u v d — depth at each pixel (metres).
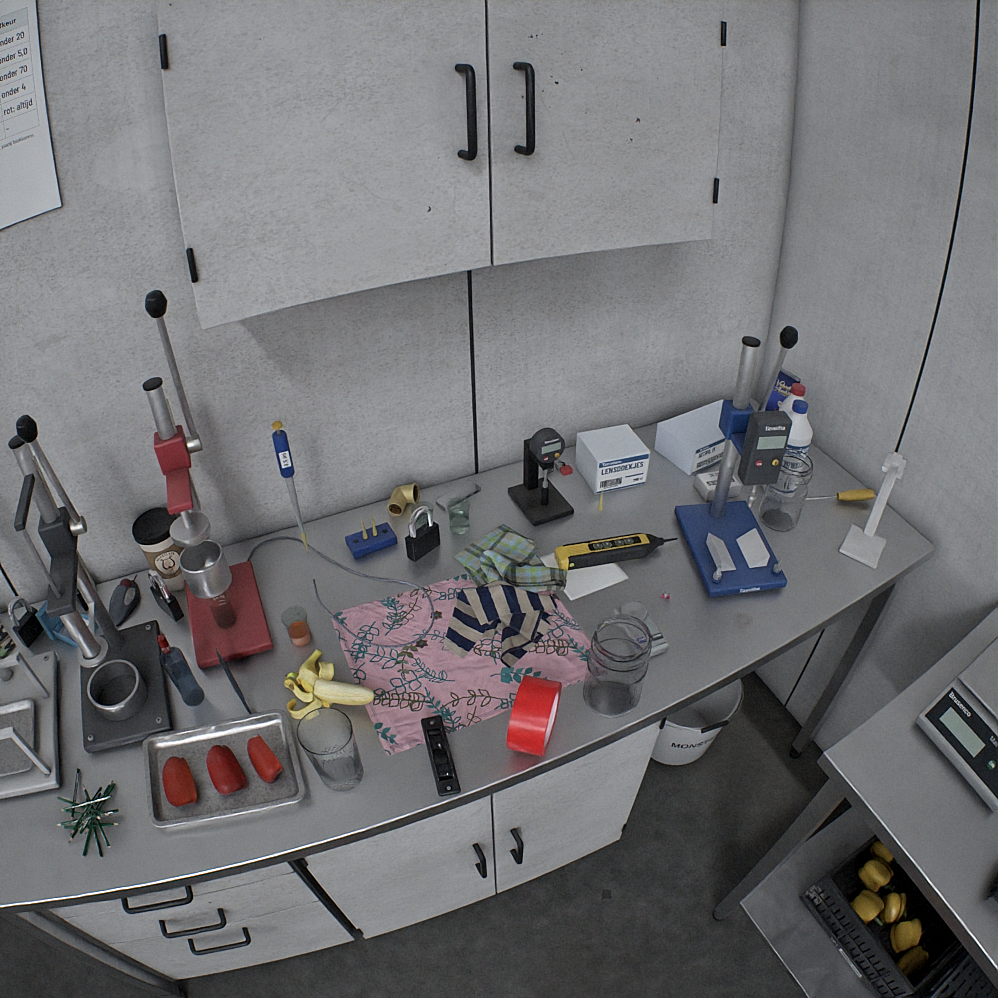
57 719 0.935
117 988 1.165
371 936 1.332
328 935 1.234
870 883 1.190
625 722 0.969
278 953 1.217
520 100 0.773
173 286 0.979
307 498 1.331
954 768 0.816
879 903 1.120
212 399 1.124
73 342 0.943
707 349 1.567
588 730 0.962
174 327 1.019
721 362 1.614
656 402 1.594
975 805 0.752
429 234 0.839
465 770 0.913
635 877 1.529
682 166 0.927
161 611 1.151
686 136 0.897
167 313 1.000
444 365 1.295
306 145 0.703
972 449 1.116
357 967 1.328
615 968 1.317
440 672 1.056
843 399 1.446
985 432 1.073
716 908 1.376
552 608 1.154
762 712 1.925
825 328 1.434
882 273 1.217
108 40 0.692
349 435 1.293
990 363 1.018
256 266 0.765
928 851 0.713
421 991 1.281
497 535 1.309
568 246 0.934
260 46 0.604
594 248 0.953
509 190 0.847
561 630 1.120
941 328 1.113
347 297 1.131
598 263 1.304
